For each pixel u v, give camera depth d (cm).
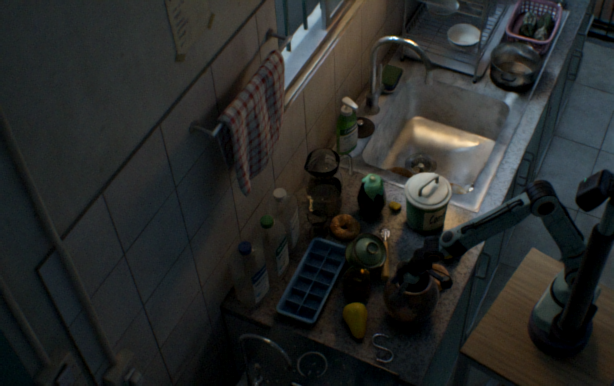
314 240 240.6
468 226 185.3
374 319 227.2
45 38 129.4
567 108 399.6
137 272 180.6
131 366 184.2
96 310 169.3
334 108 265.4
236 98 186.9
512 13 300.4
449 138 296.3
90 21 138.7
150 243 181.9
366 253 231.5
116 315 177.8
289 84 232.9
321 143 264.9
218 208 209.0
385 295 221.1
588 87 409.2
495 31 293.3
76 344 166.2
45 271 148.2
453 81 288.3
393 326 225.7
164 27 160.7
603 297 230.8
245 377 207.0
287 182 248.1
